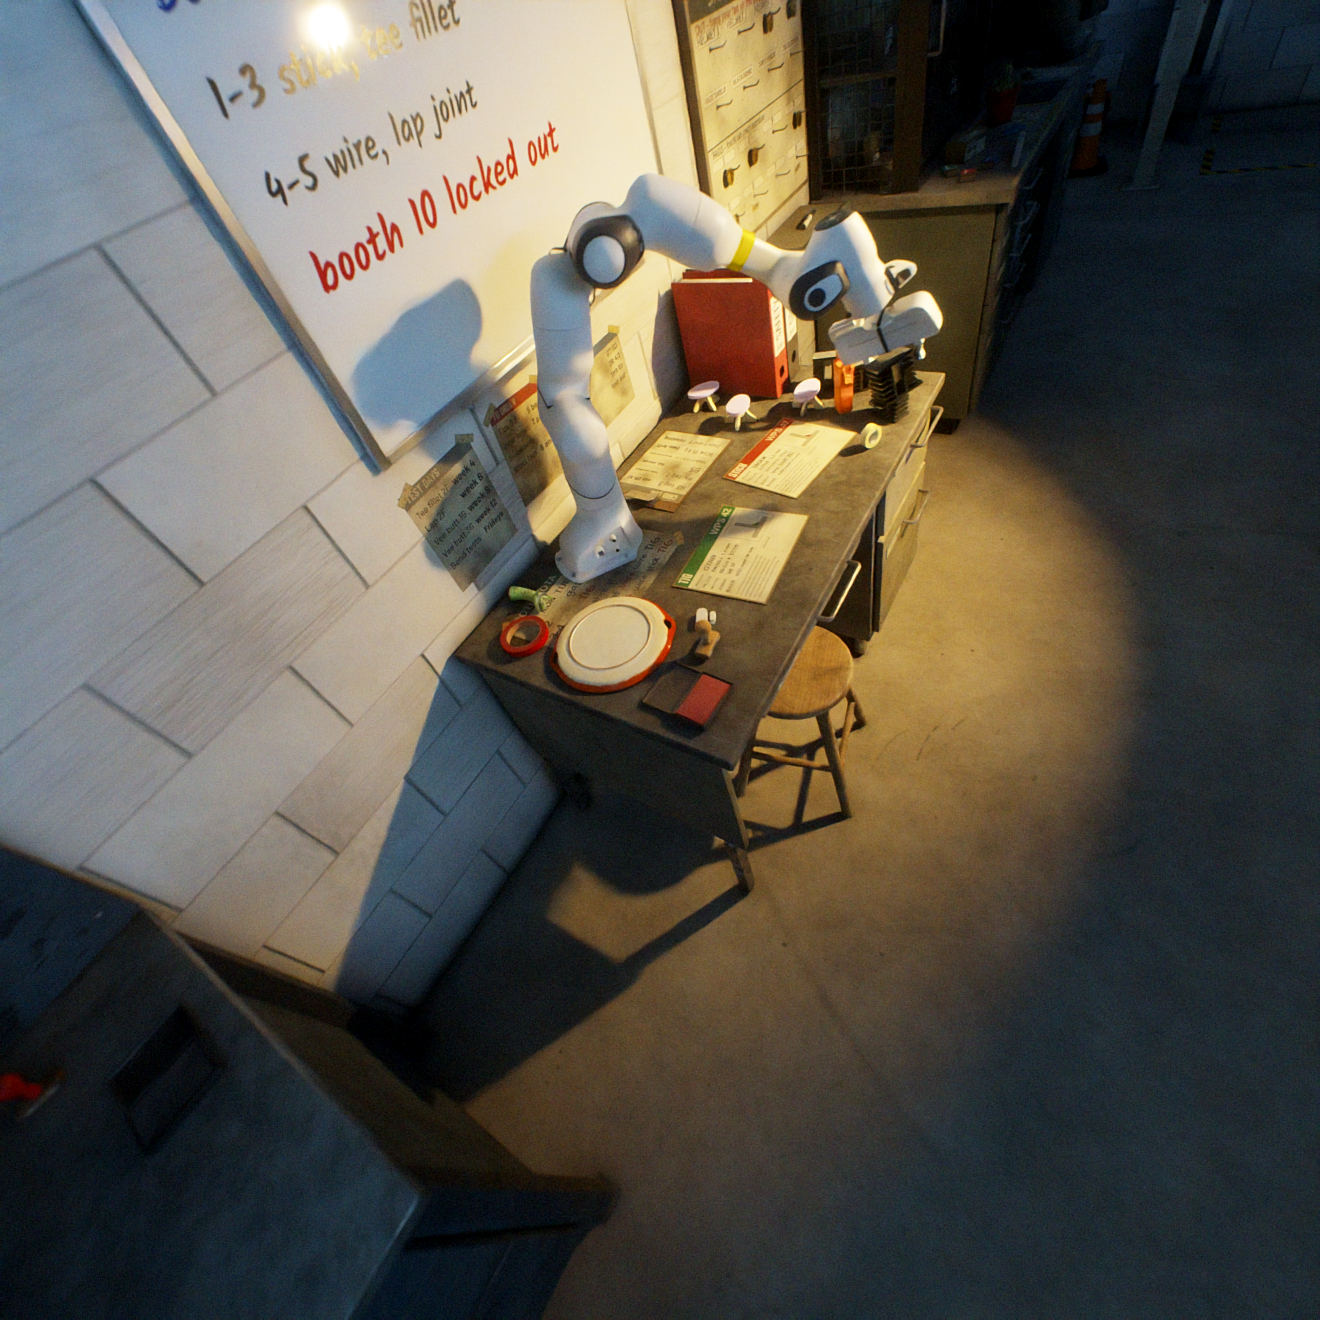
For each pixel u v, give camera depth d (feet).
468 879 5.680
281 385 3.325
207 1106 2.639
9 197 2.374
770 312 5.415
